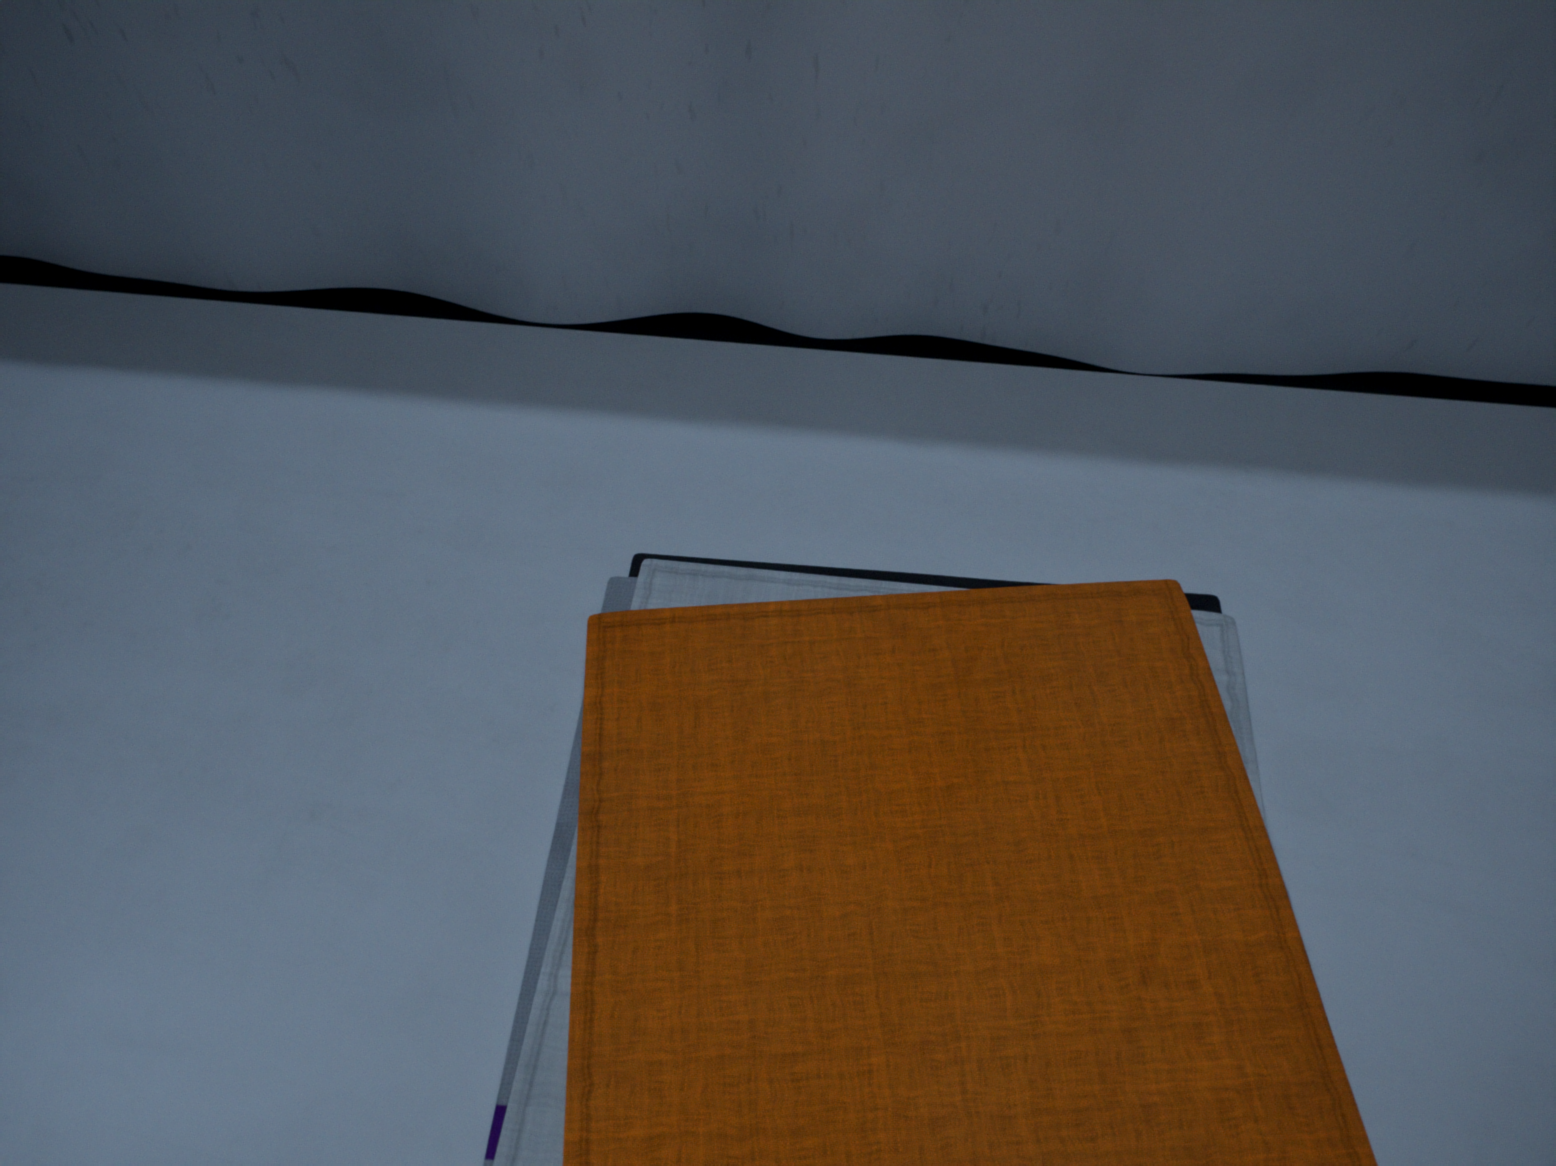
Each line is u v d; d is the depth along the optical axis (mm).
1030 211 553
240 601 532
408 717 493
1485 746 472
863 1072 397
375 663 510
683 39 516
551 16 501
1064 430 586
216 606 531
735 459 579
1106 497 558
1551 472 560
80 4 531
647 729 481
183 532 559
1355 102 479
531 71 521
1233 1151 379
